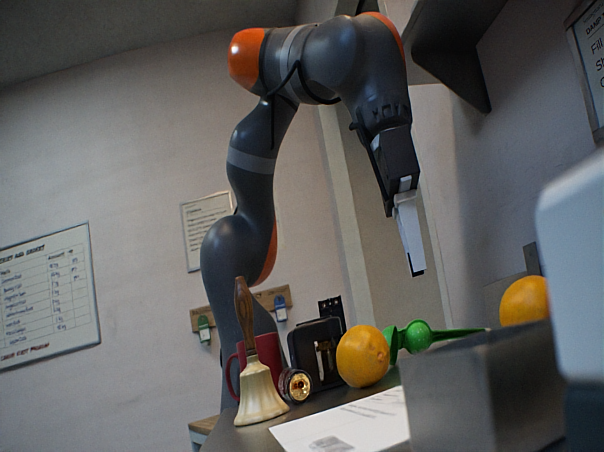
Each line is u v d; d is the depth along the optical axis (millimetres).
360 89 595
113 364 2121
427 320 2393
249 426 496
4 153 2073
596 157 90
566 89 589
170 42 2252
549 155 660
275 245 1134
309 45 632
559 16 566
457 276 1078
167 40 2244
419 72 863
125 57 2208
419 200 2427
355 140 2386
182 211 2211
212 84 2277
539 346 160
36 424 2037
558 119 621
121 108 2191
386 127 592
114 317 2134
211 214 2234
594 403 97
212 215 2235
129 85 2204
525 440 155
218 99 2278
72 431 2067
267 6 2220
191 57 2267
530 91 672
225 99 2284
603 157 87
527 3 626
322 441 304
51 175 2112
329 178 2231
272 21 2350
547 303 443
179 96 2245
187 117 2246
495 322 900
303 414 478
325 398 570
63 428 2060
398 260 2385
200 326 2146
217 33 2298
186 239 2207
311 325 671
